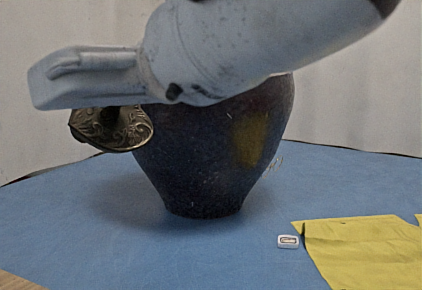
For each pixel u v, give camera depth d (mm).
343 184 1095
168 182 842
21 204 964
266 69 292
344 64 1380
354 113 1392
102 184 1086
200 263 730
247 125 768
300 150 1390
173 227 859
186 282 676
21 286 630
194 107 738
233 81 317
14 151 1108
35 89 370
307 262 735
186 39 306
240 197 894
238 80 317
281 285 670
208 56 303
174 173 814
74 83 340
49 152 1201
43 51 1133
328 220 888
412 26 1263
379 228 822
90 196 1010
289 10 245
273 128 812
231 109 746
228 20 273
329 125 1442
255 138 793
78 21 1206
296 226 861
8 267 715
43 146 1185
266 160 853
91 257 747
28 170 1159
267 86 770
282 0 244
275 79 784
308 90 1447
